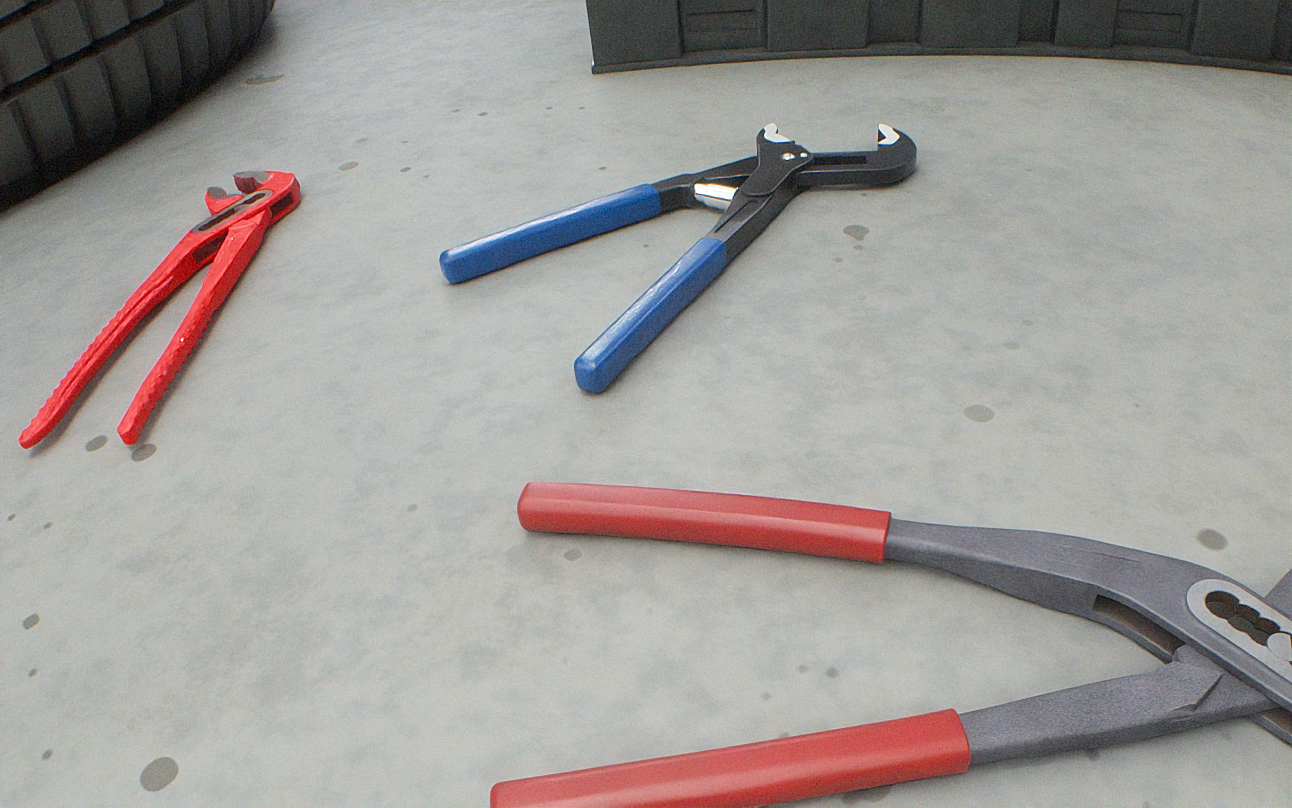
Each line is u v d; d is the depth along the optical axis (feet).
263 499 1.210
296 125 1.937
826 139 1.672
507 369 1.318
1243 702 0.892
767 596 1.053
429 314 1.417
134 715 1.033
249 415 1.317
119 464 1.288
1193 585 0.948
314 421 1.292
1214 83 1.830
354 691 1.024
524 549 1.119
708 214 1.527
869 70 1.869
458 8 2.337
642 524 1.081
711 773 0.881
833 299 1.361
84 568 1.174
